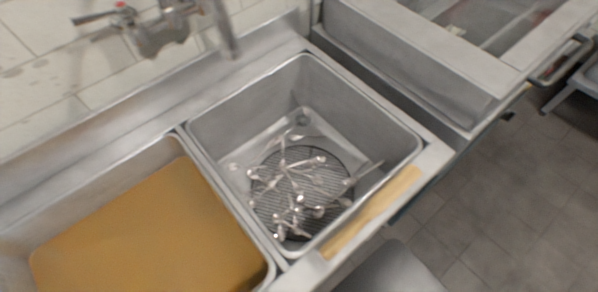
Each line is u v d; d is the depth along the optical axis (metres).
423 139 0.711
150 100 0.721
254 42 0.817
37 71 0.557
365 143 0.913
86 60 0.600
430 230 1.442
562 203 1.492
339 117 0.948
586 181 1.550
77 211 0.712
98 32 0.580
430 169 0.663
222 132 0.878
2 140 0.597
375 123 0.809
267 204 0.885
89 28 0.566
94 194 0.711
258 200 0.877
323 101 0.970
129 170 0.734
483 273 1.334
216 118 0.818
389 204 0.593
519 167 1.605
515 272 1.332
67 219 0.708
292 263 0.624
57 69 0.577
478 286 1.307
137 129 0.748
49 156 0.646
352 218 0.610
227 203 0.636
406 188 0.611
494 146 1.679
